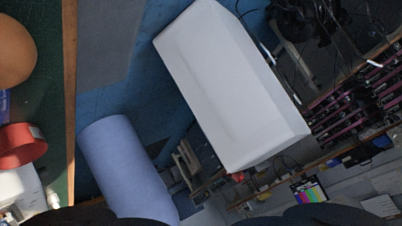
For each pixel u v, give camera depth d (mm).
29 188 518
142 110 2872
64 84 427
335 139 2248
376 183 3001
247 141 1674
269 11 2370
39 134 467
